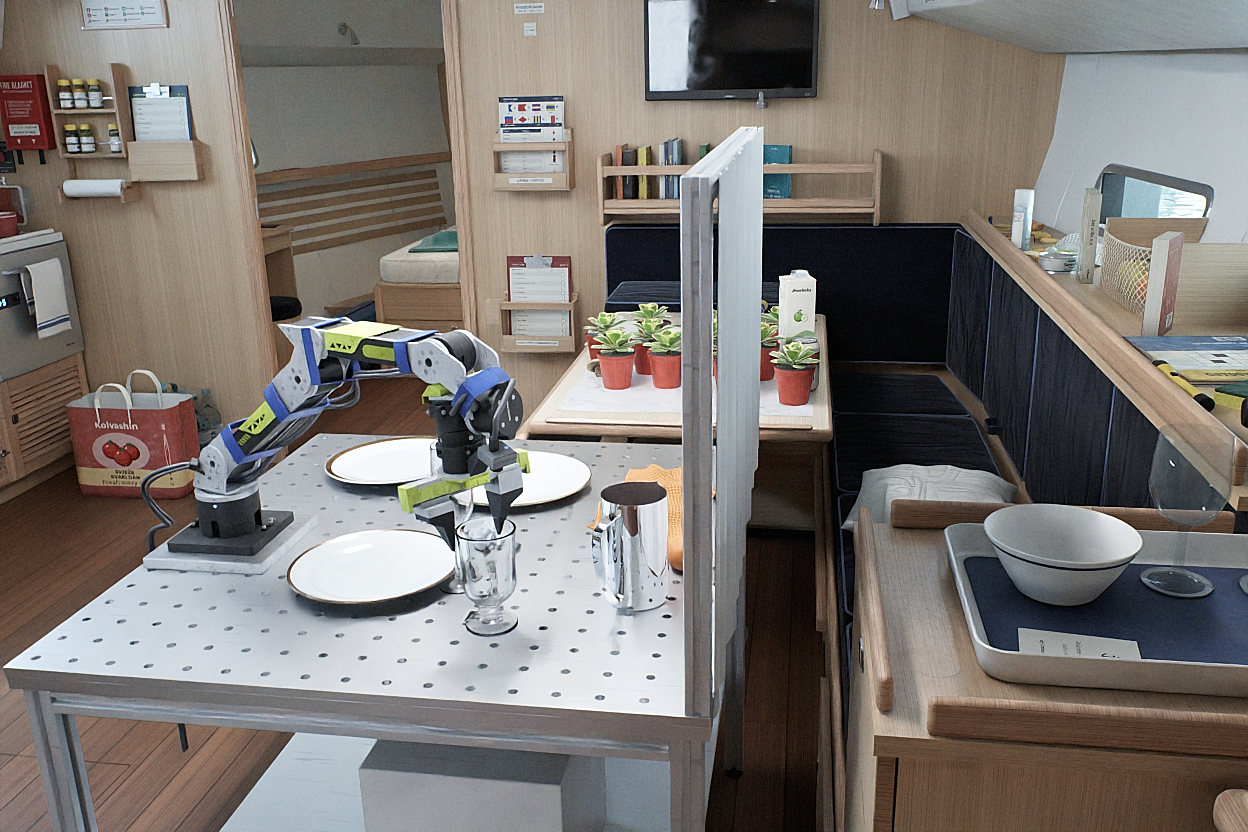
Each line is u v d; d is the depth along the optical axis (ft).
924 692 3.152
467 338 4.566
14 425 12.775
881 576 3.875
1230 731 2.793
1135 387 5.374
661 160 11.647
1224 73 7.764
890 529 4.266
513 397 4.494
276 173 18.902
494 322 12.673
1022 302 8.657
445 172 23.688
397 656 4.566
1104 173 9.621
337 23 19.465
